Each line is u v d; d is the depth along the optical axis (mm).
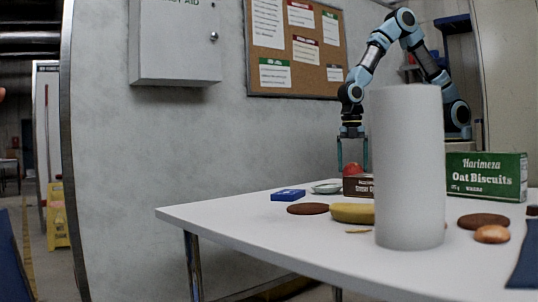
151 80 1298
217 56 1441
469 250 429
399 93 460
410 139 457
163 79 1304
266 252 539
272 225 679
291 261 495
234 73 1683
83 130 1244
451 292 318
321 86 2037
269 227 665
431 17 2520
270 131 1817
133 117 1373
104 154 1296
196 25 1378
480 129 1083
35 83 3337
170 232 1465
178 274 1481
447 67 1393
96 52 1270
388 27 1140
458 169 787
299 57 1927
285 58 1864
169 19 1303
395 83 2604
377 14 2487
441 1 2429
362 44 2343
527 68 855
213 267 1593
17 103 10872
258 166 1766
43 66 3384
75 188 1220
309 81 1975
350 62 2249
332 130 2120
